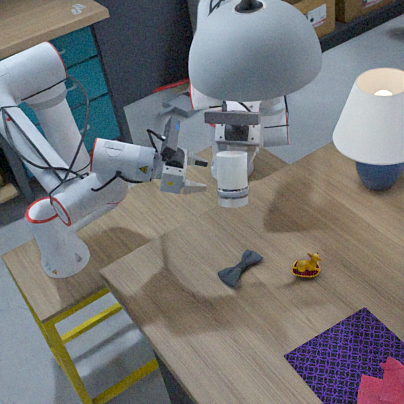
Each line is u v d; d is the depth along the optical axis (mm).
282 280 1486
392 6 4031
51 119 1593
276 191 1755
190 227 1689
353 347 1304
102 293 1740
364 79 1584
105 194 1384
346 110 1556
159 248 1642
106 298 2504
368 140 1510
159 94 3783
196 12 3524
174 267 1577
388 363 1237
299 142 3156
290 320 1388
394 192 1674
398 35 3911
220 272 1514
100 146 1306
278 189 1760
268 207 1705
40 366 2284
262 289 1473
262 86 1117
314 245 1562
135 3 3429
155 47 3646
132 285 1550
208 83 1156
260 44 1098
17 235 2913
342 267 1489
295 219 1650
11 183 3265
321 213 1653
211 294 1486
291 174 1805
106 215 1965
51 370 2262
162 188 1323
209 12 1541
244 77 1112
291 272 1502
